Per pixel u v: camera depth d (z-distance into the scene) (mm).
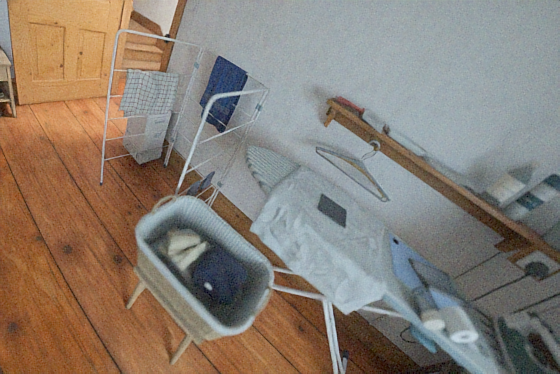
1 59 1275
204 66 1449
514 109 691
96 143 1676
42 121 1591
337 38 977
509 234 756
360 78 966
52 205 1141
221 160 1557
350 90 1003
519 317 593
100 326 832
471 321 610
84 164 1466
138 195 1474
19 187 1126
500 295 821
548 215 692
